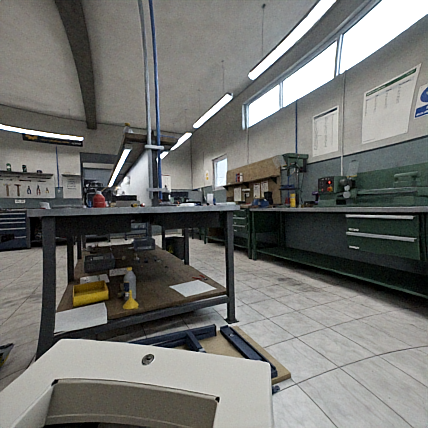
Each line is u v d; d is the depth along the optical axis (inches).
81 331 56.57
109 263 115.13
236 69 176.92
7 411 13.89
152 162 61.51
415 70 103.52
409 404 49.20
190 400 12.52
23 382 14.95
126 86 198.05
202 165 294.52
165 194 66.70
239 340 61.00
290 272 126.07
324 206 113.28
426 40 103.15
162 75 182.51
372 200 108.61
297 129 154.21
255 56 163.10
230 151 231.30
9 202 247.83
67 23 131.18
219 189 255.16
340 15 131.13
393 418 46.05
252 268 134.83
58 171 263.01
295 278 115.74
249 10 129.17
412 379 54.63
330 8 134.92
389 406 47.76
